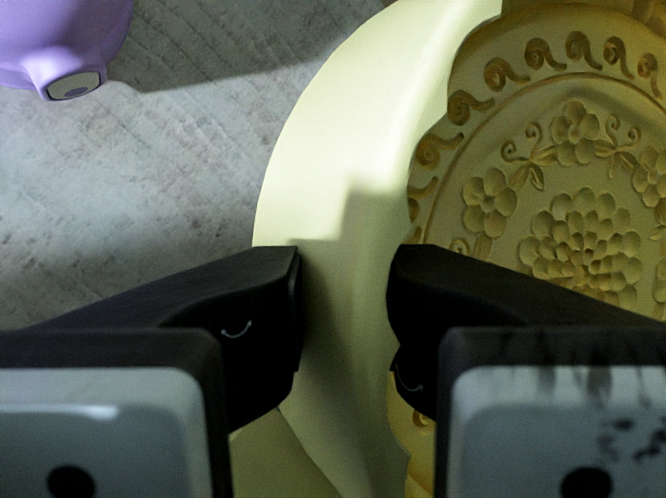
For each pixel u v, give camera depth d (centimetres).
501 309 7.1
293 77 21.7
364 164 8.4
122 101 19.3
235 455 13.7
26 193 18.4
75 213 19.0
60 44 14.9
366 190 8.1
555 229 14.4
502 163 13.3
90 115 18.9
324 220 9.6
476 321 7.6
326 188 9.8
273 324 8.6
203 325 7.7
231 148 21.0
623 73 14.6
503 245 13.6
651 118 15.0
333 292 9.0
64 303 19.2
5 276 18.4
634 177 15.3
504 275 8.4
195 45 20.1
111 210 19.5
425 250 10.1
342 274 8.4
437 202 12.5
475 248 13.2
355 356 8.1
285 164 12.3
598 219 14.7
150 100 19.7
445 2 8.5
